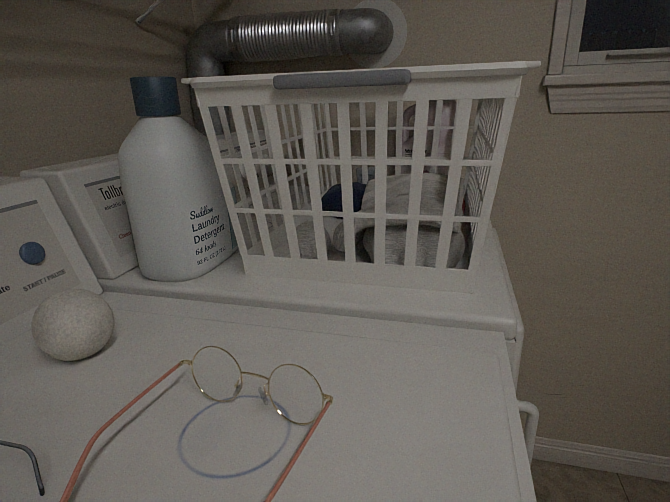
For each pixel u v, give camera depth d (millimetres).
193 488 270
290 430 314
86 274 578
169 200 578
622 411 1297
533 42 1035
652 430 1293
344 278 602
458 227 571
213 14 1212
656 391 1249
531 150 1117
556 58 1022
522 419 1397
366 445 298
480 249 531
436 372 374
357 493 263
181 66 1189
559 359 1293
